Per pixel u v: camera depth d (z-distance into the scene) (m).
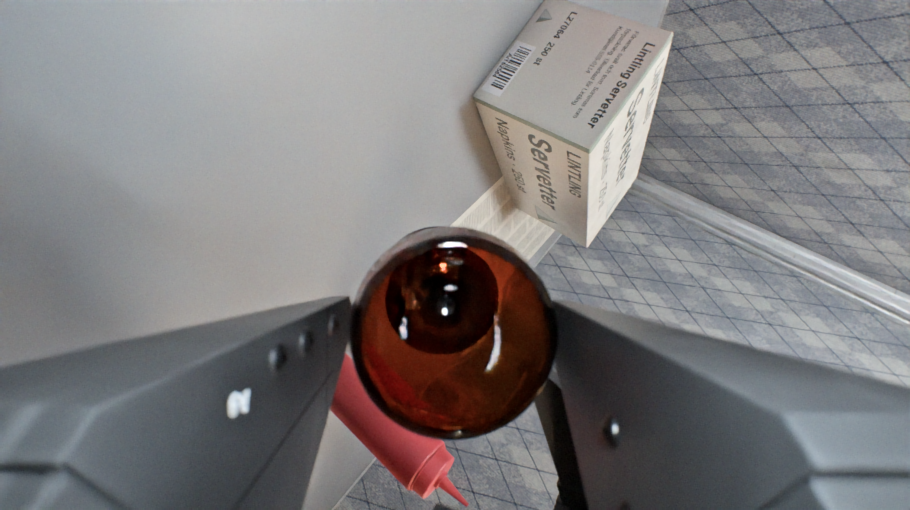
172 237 0.234
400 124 0.331
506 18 0.365
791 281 0.831
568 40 0.373
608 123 0.338
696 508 0.051
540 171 0.440
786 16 0.579
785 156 0.720
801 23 0.574
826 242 0.785
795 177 0.735
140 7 0.170
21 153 0.166
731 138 0.761
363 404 0.393
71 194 0.186
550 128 0.351
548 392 0.185
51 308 0.205
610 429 0.076
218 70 0.206
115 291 0.225
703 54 0.688
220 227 0.254
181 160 0.215
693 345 0.066
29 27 0.150
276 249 0.299
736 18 0.620
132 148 0.195
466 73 0.363
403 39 0.287
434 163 0.398
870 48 0.546
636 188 0.958
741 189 0.823
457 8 0.312
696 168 0.857
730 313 0.812
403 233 0.422
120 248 0.215
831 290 0.809
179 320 0.267
